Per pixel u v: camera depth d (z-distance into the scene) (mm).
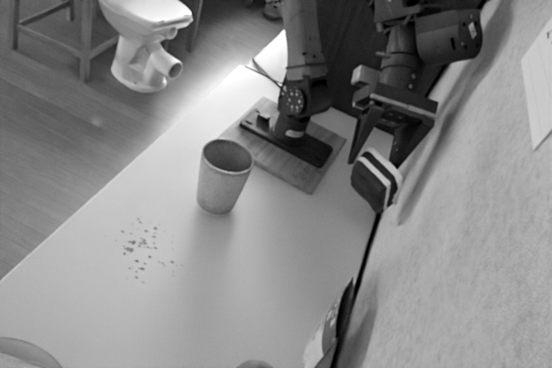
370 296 630
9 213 1646
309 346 594
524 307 250
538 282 248
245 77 1092
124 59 2357
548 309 228
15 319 548
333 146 965
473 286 326
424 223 537
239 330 618
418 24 617
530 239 279
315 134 978
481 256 337
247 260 706
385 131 1094
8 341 512
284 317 652
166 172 793
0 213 1636
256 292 669
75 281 604
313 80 817
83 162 1918
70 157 1918
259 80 1100
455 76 807
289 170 868
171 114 2312
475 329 292
